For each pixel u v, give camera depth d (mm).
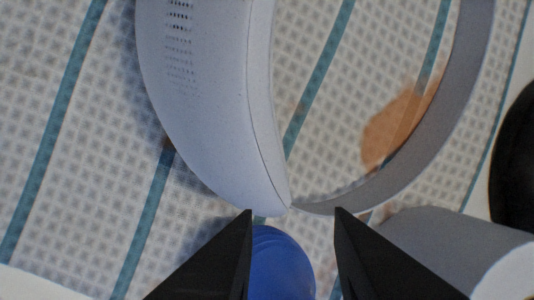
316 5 522
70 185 472
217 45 415
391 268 214
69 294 481
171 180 496
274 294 456
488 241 495
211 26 415
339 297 549
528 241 485
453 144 572
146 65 461
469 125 576
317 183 535
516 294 483
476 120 578
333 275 546
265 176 439
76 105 470
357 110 541
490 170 590
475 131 578
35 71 459
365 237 229
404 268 214
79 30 466
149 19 451
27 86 458
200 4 419
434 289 204
